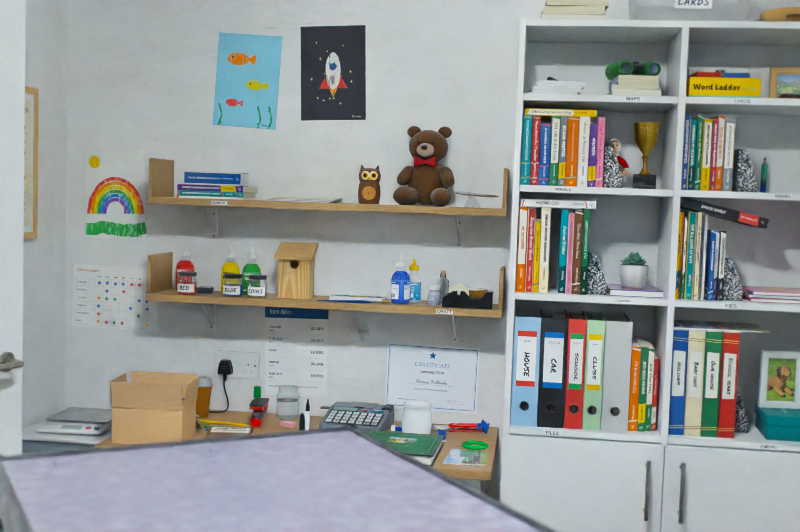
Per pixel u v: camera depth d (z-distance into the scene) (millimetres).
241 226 3242
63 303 3326
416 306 2986
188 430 2850
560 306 3097
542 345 2848
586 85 3046
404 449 2714
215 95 3226
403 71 3143
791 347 3014
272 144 3212
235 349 3270
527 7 3080
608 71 2915
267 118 3208
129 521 1162
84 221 3312
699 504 2772
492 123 3116
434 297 3023
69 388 3355
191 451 1486
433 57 3128
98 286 3318
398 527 1170
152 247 3286
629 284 2903
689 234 2779
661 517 2792
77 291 3329
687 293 2790
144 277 3295
